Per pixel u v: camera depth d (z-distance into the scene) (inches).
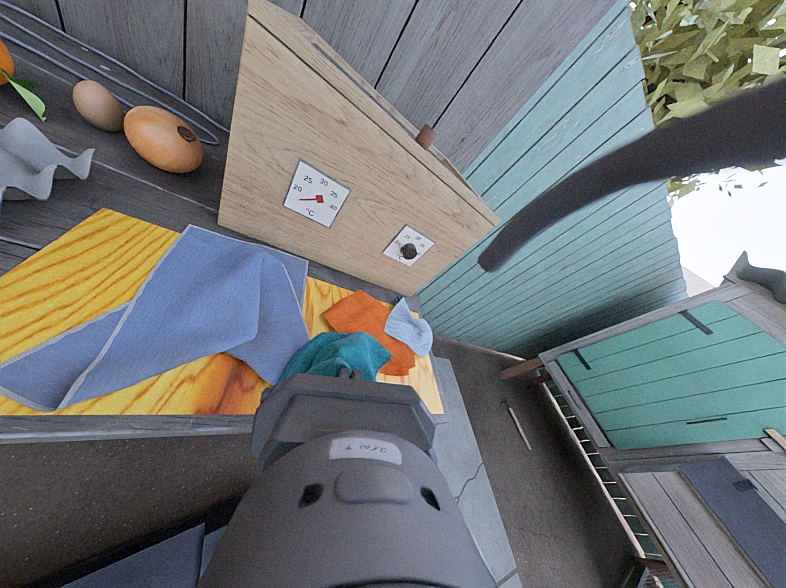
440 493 2.62
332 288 14.99
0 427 5.32
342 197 11.96
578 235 43.02
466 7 15.60
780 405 39.50
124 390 6.81
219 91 17.55
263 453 3.59
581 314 72.22
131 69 16.13
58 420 5.84
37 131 8.50
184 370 7.93
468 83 18.87
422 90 18.88
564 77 23.76
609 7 16.37
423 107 19.81
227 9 14.55
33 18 13.20
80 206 9.02
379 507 2.07
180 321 8.37
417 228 14.29
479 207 13.56
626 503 73.91
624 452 52.68
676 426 47.51
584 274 53.99
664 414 49.23
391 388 6.04
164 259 9.67
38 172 8.56
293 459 2.78
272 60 7.79
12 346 6.07
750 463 40.46
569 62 22.82
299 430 3.89
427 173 11.56
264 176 10.77
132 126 10.40
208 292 9.49
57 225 8.22
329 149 10.17
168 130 10.91
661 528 39.22
